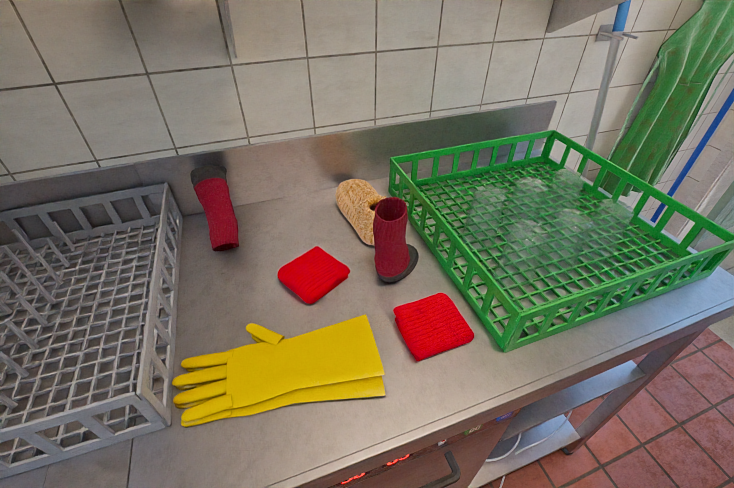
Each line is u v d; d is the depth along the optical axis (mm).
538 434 1172
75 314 615
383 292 668
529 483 1195
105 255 735
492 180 970
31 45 572
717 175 1445
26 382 523
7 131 631
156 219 810
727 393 1427
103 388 515
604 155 1266
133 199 764
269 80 734
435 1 748
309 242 774
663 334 591
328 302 649
